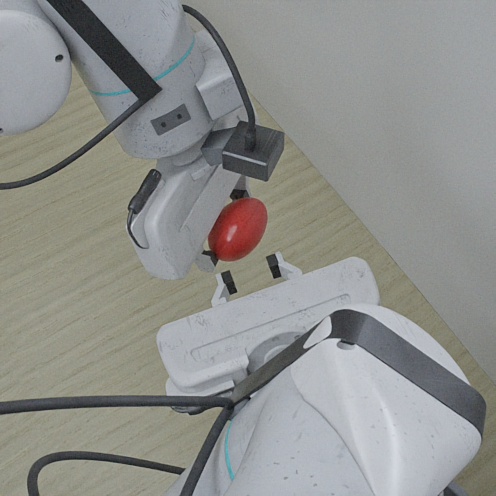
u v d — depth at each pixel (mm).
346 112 911
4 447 800
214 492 311
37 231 991
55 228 995
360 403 252
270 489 226
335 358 269
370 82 823
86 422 826
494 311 799
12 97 440
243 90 486
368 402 252
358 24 786
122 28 432
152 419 833
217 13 1136
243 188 667
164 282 948
